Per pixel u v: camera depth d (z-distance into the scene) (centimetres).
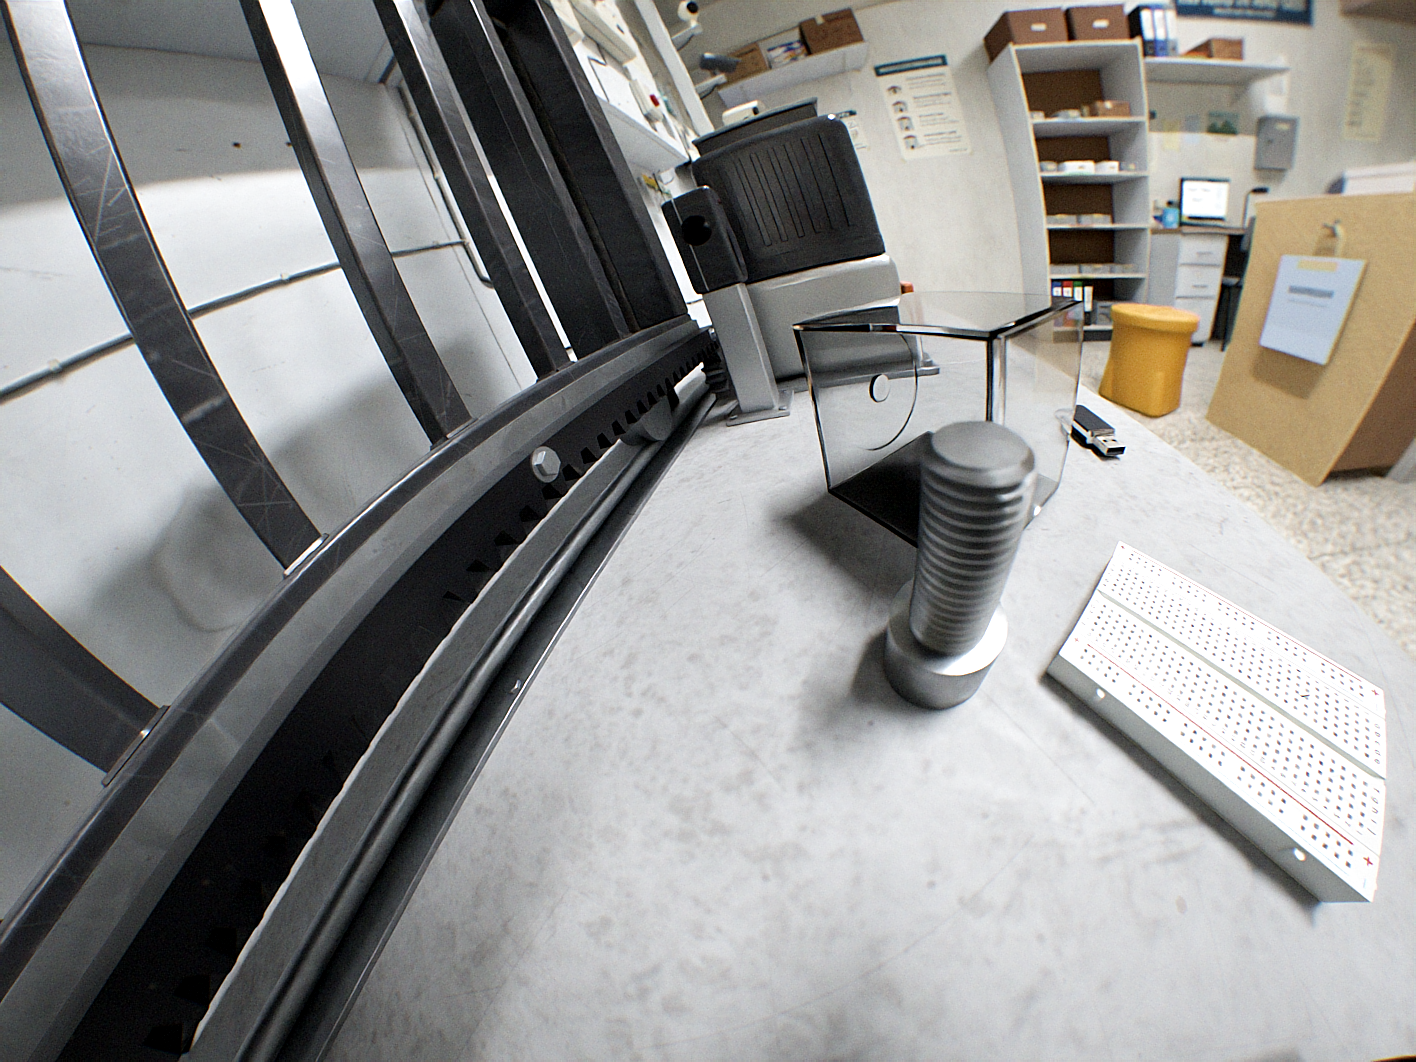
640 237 23.1
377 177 17.6
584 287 19.8
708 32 94.8
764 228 21.2
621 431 15.5
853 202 17.6
